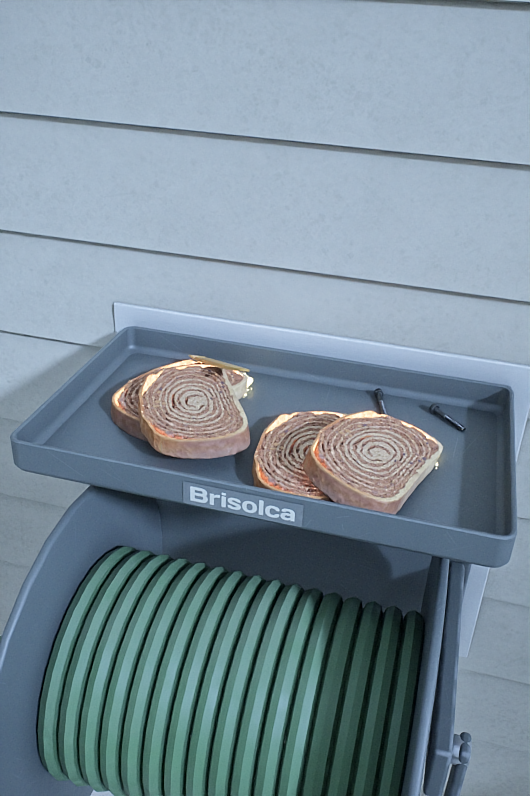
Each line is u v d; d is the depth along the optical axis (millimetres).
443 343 705
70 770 621
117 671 599
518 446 731
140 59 652
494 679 891
